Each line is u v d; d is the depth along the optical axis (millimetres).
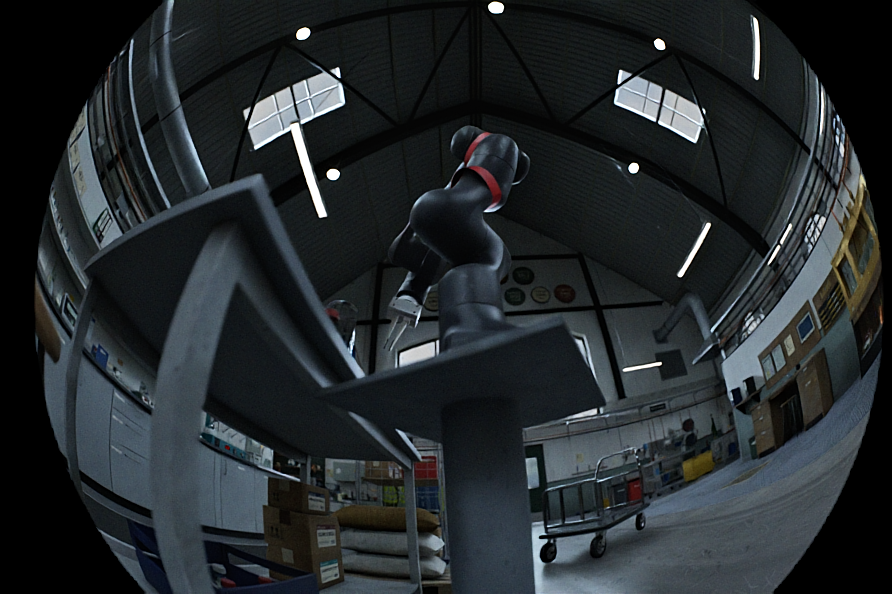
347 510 1611
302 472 1288
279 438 1100
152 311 396
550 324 308
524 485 392
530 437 8550
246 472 2417
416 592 972
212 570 360
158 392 171
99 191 942
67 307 530
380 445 887
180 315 215
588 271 11528
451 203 588
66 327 466
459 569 320
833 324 1594
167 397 170
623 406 8810
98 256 257
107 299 333
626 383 9265
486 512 352
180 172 3759
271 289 371
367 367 9842
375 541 1506
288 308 419
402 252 1016
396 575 1397
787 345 2765
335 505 6919
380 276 11569
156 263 309
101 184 942
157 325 434
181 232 281
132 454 950
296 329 440
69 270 640
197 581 90
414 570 1042
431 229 593
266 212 297
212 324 238
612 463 7900
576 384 436
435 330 10531
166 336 467
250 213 285
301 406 756
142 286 339
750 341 3796
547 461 8126
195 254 314
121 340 383
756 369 3571
